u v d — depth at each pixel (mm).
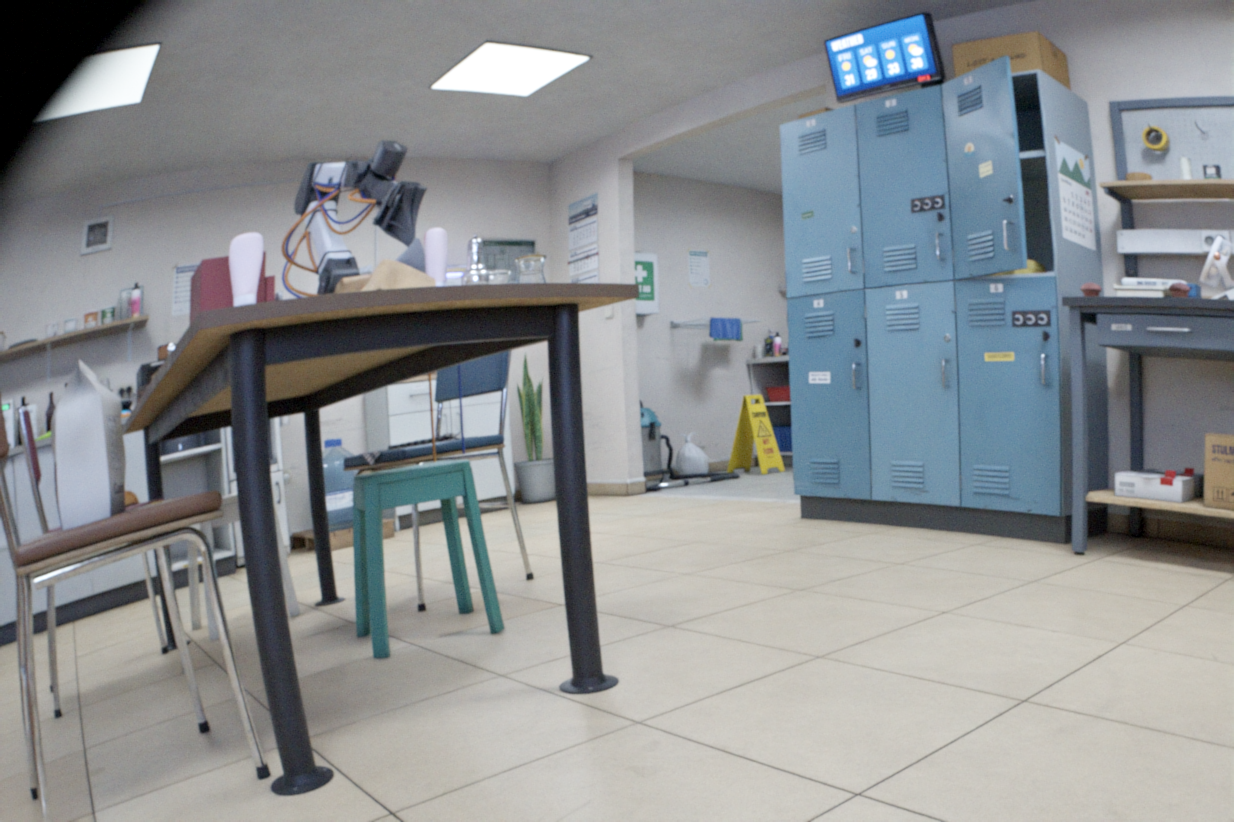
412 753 1364
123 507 1129
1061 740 1323
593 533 3727
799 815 1126
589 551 1586
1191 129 2509
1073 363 2636
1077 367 2631
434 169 4388
